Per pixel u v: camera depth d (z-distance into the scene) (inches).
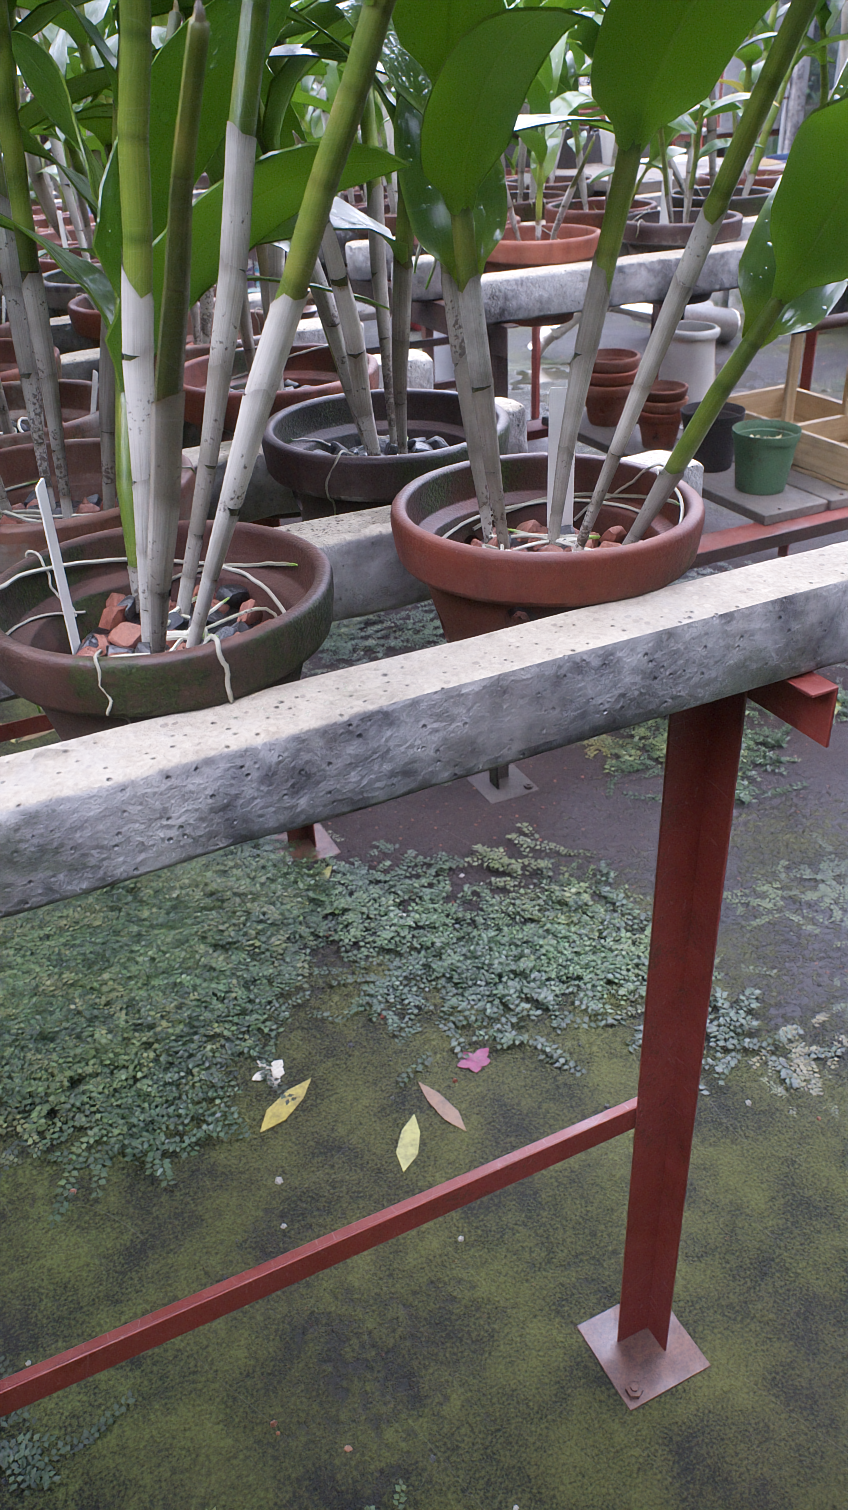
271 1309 43.97
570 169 94.51
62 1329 43.60
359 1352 42.38
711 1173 48.42
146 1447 39.79
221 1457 39.40
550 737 22.43
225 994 58.52
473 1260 45.39
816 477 82.68
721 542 75.17
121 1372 42.09
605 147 95.91
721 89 194.40
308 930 62.65
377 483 28.87
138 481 21.00
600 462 27.88
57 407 26.90
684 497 25.56
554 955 59.64
